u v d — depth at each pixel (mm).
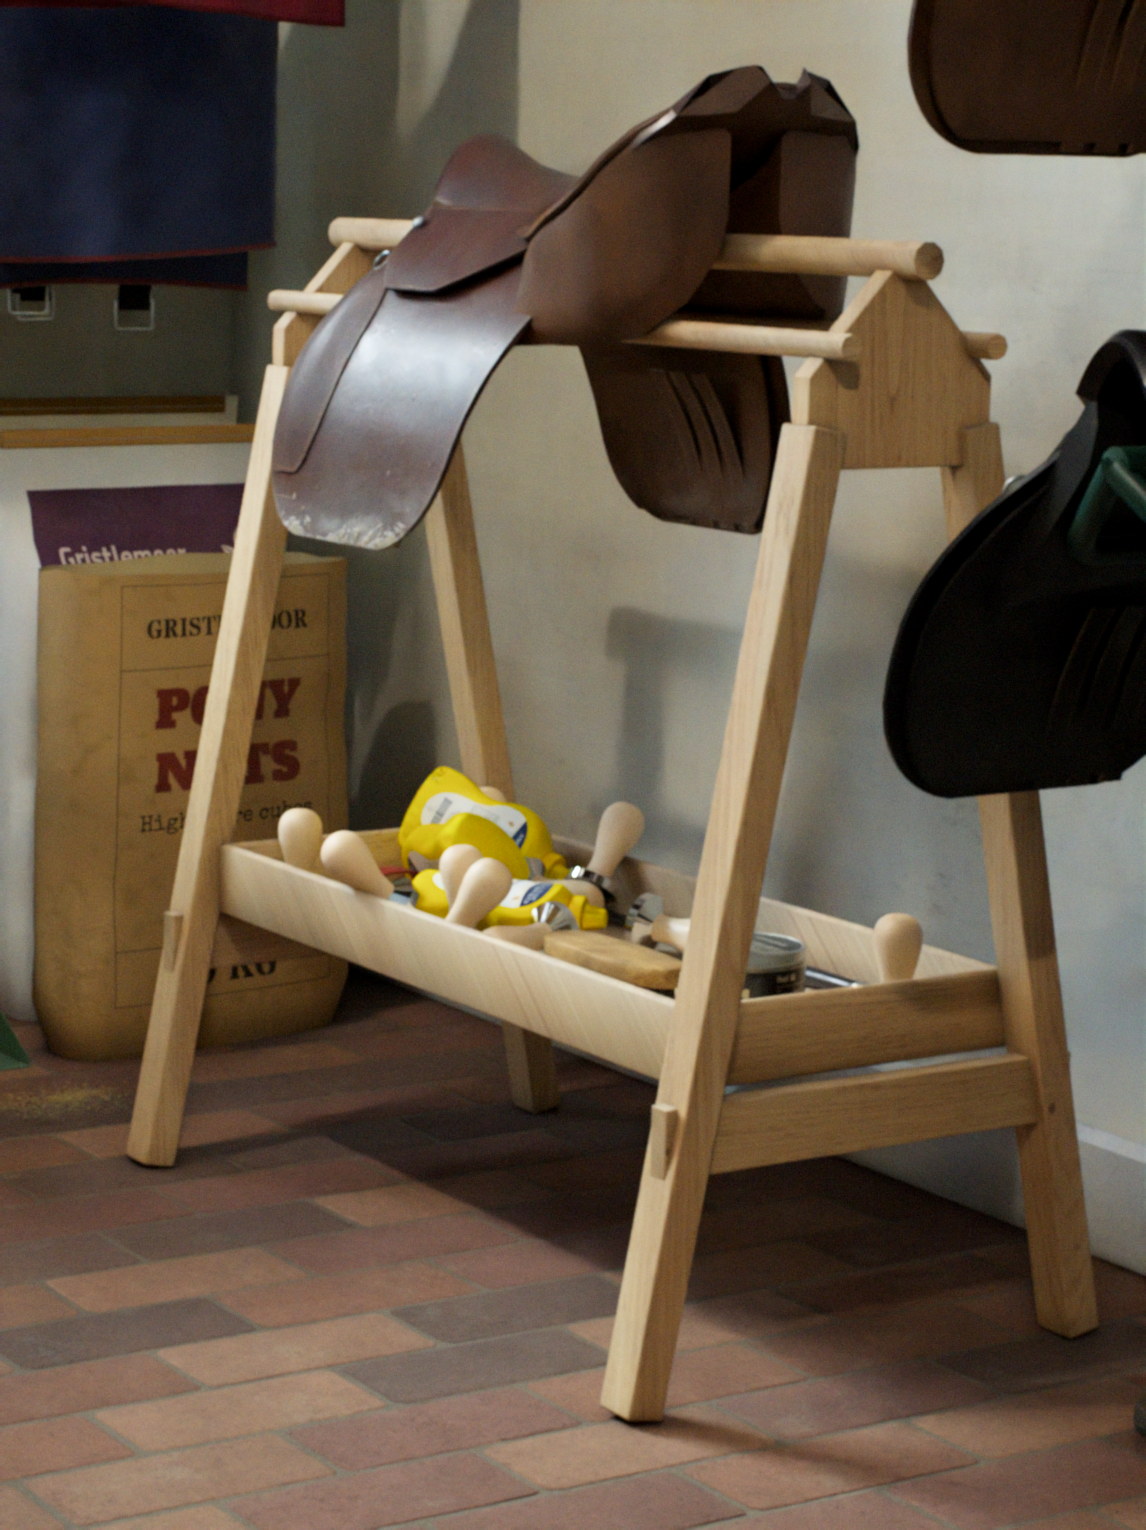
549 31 4110
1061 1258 3167
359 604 4567
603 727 4115
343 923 3443
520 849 3658
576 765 4168
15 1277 3300
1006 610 2769
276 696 4162
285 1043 4214
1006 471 3489
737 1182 3667
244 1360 3083
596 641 4115
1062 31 2744
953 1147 3606
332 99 4536
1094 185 3356
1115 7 2750
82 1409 2953
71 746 4037
